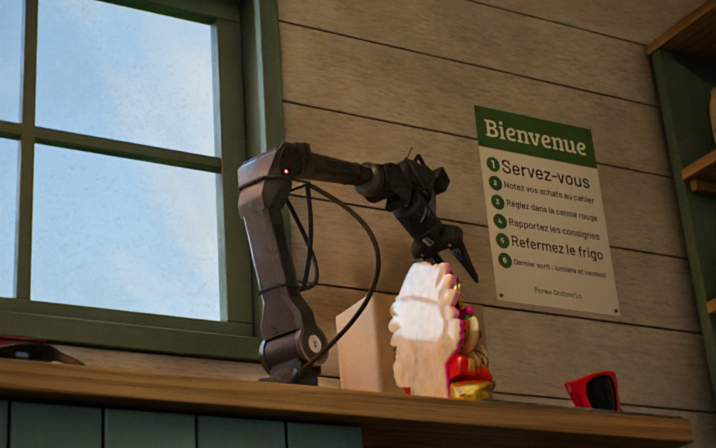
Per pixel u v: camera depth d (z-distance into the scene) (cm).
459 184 260.0
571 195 273.4
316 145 246.8
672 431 185.4
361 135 252.9
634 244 277.0
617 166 283.7
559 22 292.2
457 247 230.4
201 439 153.3
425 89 265.3
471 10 280.2
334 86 254.2
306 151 202.9
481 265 254.9
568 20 293.9
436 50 270.9
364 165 217.6
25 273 216.8
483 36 279.0
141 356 213.5
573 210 272.0
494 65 277.3
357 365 208.7
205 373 217.8
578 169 277.3
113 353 211.3
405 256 246.9
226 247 236.6
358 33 262.4
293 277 193.7
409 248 248.0
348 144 250.5
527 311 256.9
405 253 247.1
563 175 274.5
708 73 300.9
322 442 160.8
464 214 257.7
